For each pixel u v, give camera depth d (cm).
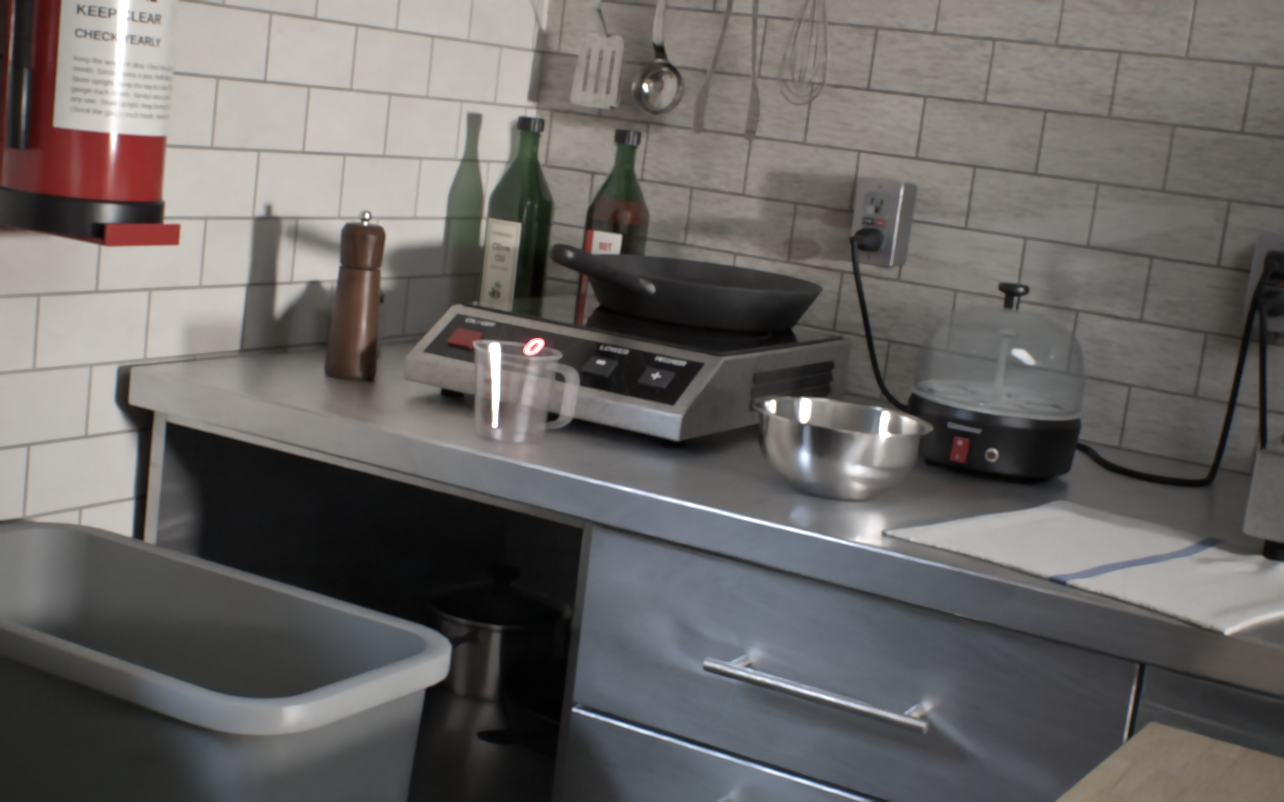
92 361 186.8
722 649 159.8
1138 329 211.6
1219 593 147.4
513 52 241.6
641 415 178.1
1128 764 123.7
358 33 213.4
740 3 232.7
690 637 161.3
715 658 160.2
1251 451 206.6
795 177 231.0
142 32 161.3
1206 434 208.9
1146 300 210.9
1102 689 143.5
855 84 226.0
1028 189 216.5
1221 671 136.9
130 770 143.4
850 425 176.0
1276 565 157.9
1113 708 143.2
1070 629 142.3
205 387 183.9
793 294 200.7
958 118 219.9
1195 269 207.9
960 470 187.9
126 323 189.9
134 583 174.5
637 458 173.7
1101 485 189.3
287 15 202.3
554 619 221.7
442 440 170.9
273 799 140.4
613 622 165.0
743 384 186.6
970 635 148.5
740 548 155.8
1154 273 210.2
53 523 178.5
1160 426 211.3
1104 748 143.8
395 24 219.1
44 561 177.4
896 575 149.0
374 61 216.9
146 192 165.4
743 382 186.5
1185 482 194.4
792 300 201.5
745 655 158.7
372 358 197.2
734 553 156.1
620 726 165.6
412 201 228.6
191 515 198.5
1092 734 144.2
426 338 193.2
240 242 202.7
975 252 220.4
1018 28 215.4
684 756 162.6
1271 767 126.8
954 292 222.1
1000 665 147.4
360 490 224.2
